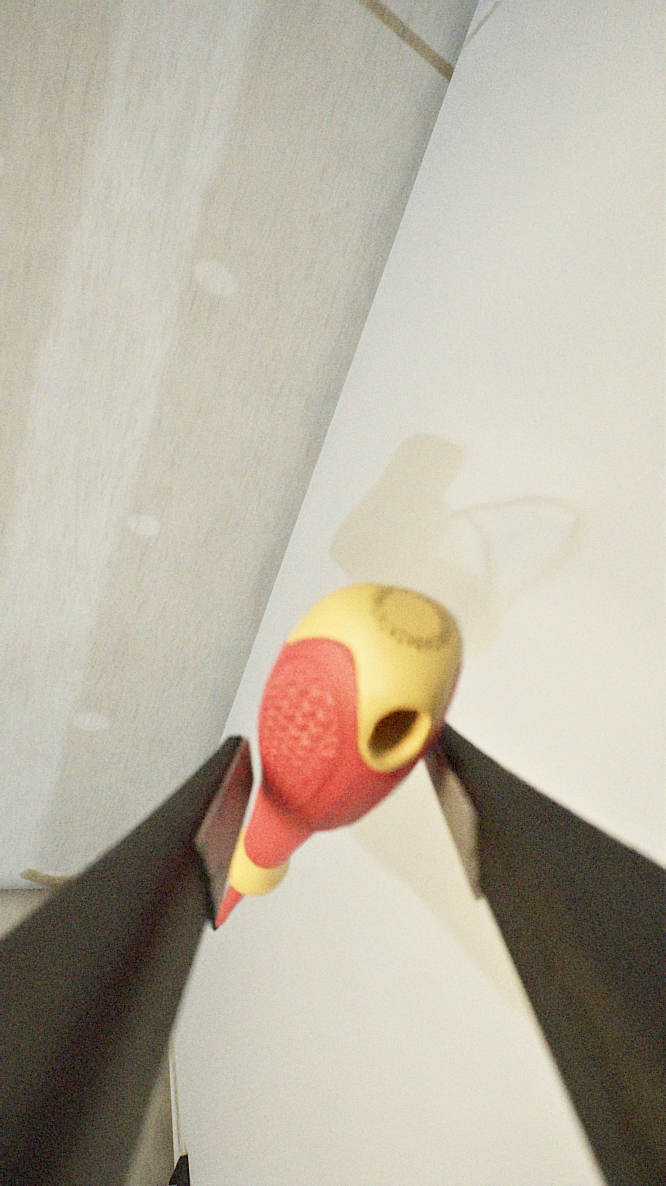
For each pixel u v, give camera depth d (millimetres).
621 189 371
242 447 846
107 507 810
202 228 710
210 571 911
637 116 372
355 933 454
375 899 440
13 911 988
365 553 606
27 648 852
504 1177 280
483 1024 315
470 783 70
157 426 789
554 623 338
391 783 70
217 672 996
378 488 615
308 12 656
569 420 366
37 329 690
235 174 698
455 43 725
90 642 886
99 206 662
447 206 621
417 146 761
